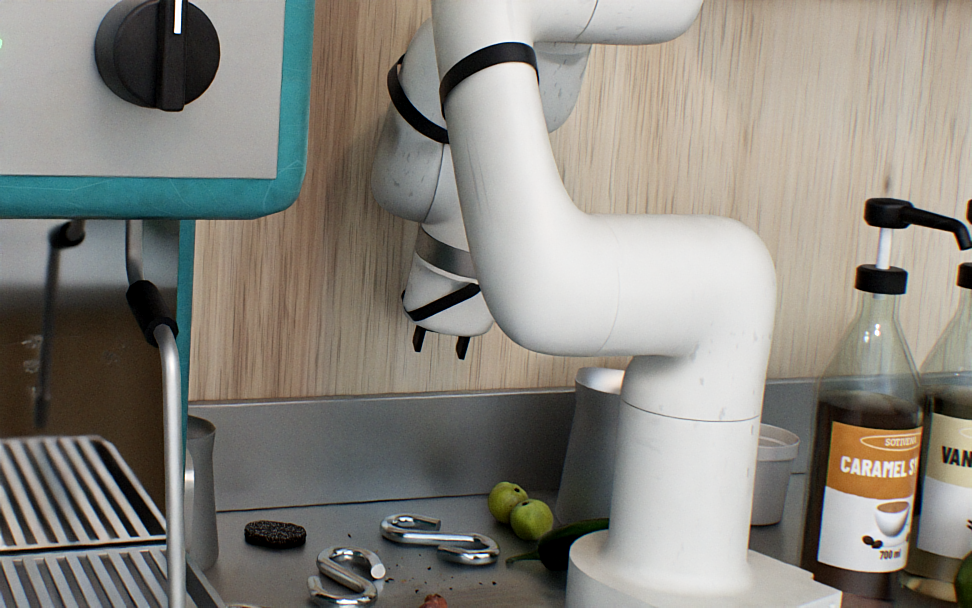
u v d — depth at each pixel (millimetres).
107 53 542
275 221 1181
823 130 1344
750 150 1321
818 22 1324
